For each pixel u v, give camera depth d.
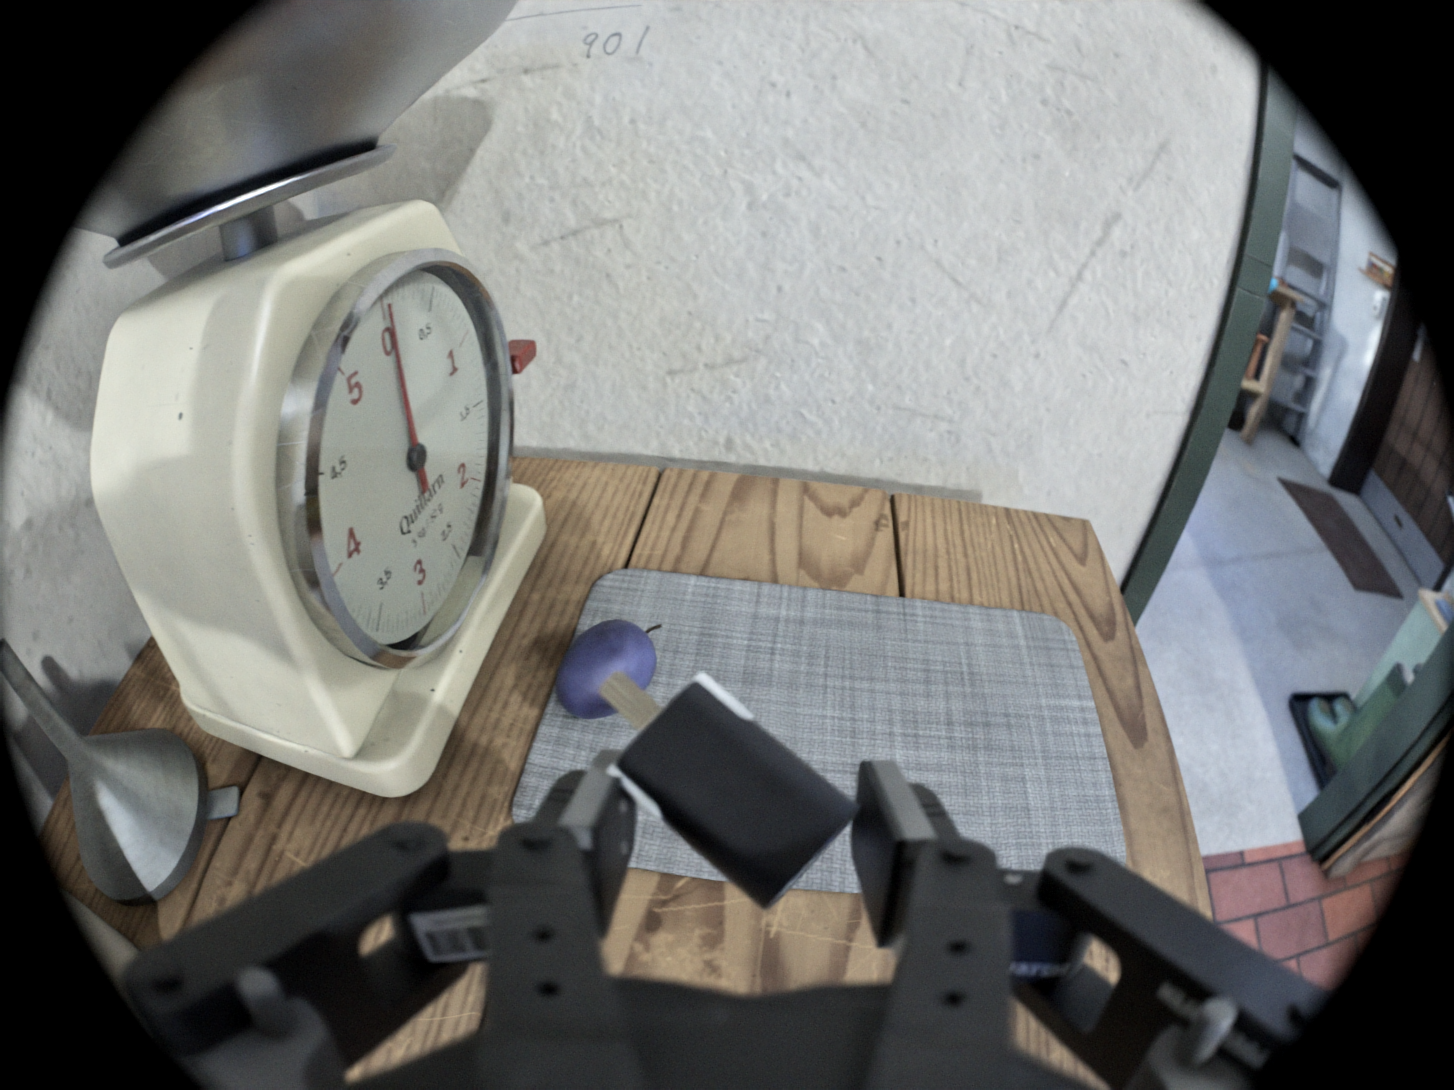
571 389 0.518
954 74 0.323
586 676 0.260
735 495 0.411
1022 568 0.370
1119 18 0.259
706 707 0.119
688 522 0.389
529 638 0.317
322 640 0.198
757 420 0.517
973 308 0.433
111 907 0.165
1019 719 0.285
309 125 0.130
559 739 0.272
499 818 0.243
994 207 0.381
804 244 0.422
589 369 0.505
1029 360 0.450
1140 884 0.073
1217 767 1.208
